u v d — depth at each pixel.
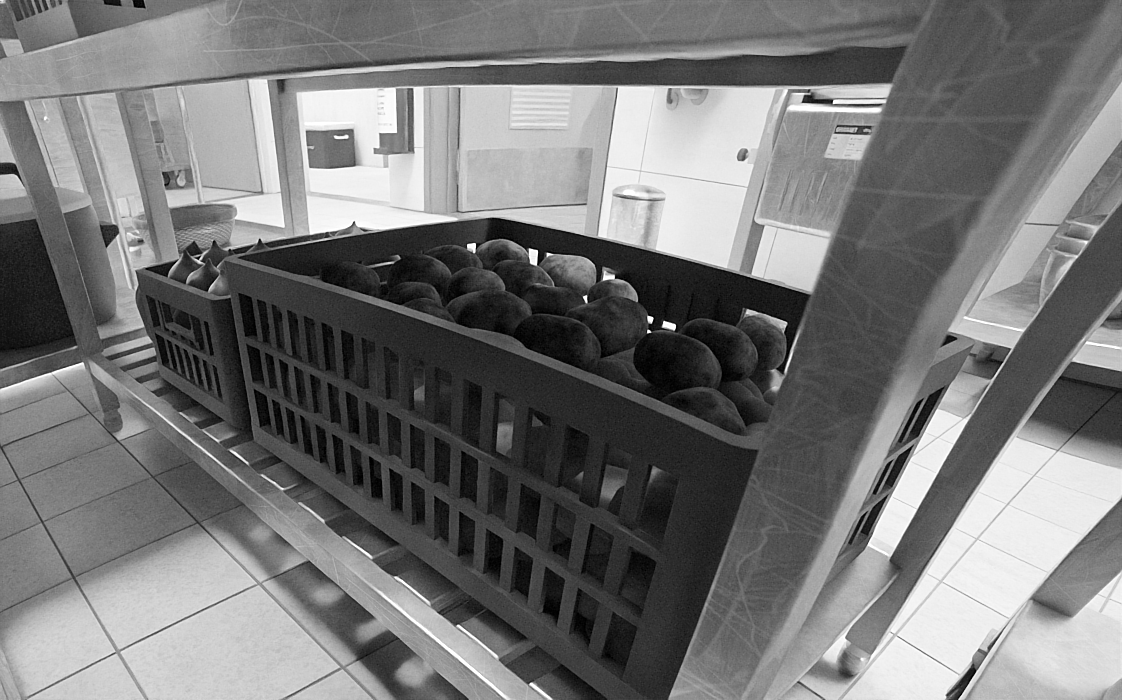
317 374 0.559
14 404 1.310
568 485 0.425
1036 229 1.409
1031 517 0.984
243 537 0.898
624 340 0.524
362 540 0.611
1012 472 1.103
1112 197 1.314
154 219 1.034
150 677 0.712
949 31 0.135
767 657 0.271
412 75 0.754
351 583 0.590
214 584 0.825
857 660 0.689
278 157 1.046
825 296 0.180
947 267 0.153
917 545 0.572
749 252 1.658
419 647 0.543
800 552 0.233
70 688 0.701
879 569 0.593
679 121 1.890
